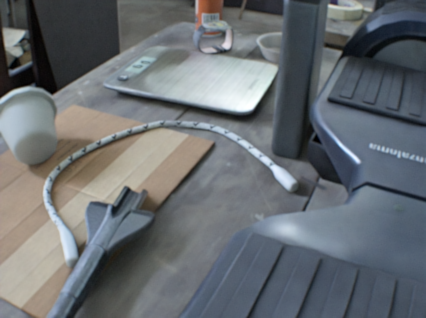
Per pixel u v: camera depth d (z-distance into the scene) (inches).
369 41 19.35
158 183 19.49
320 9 18.73
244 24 137.86
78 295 13.56
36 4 70.96
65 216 17.61
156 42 33.65
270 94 26.90
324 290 9.03
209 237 17.14
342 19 37.32
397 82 17.40
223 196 19.13
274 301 8.82
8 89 77.16
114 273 15.54
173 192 19.29
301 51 18.63
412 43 19.17
